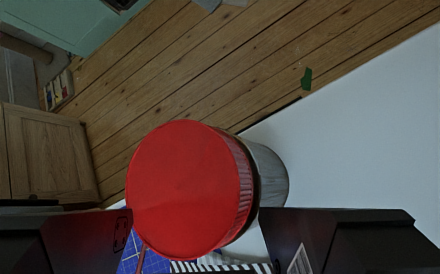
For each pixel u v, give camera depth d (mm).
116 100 1519
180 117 1286
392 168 227
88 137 1580
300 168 262
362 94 247
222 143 139
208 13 1314
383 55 244
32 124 1280
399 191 222
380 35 938
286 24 1111
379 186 229
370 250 64
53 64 1843
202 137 145
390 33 925
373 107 241
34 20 1352
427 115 222
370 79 246
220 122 1179
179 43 1369
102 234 104
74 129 1483
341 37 999
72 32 1501
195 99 1263
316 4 1066
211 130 142
